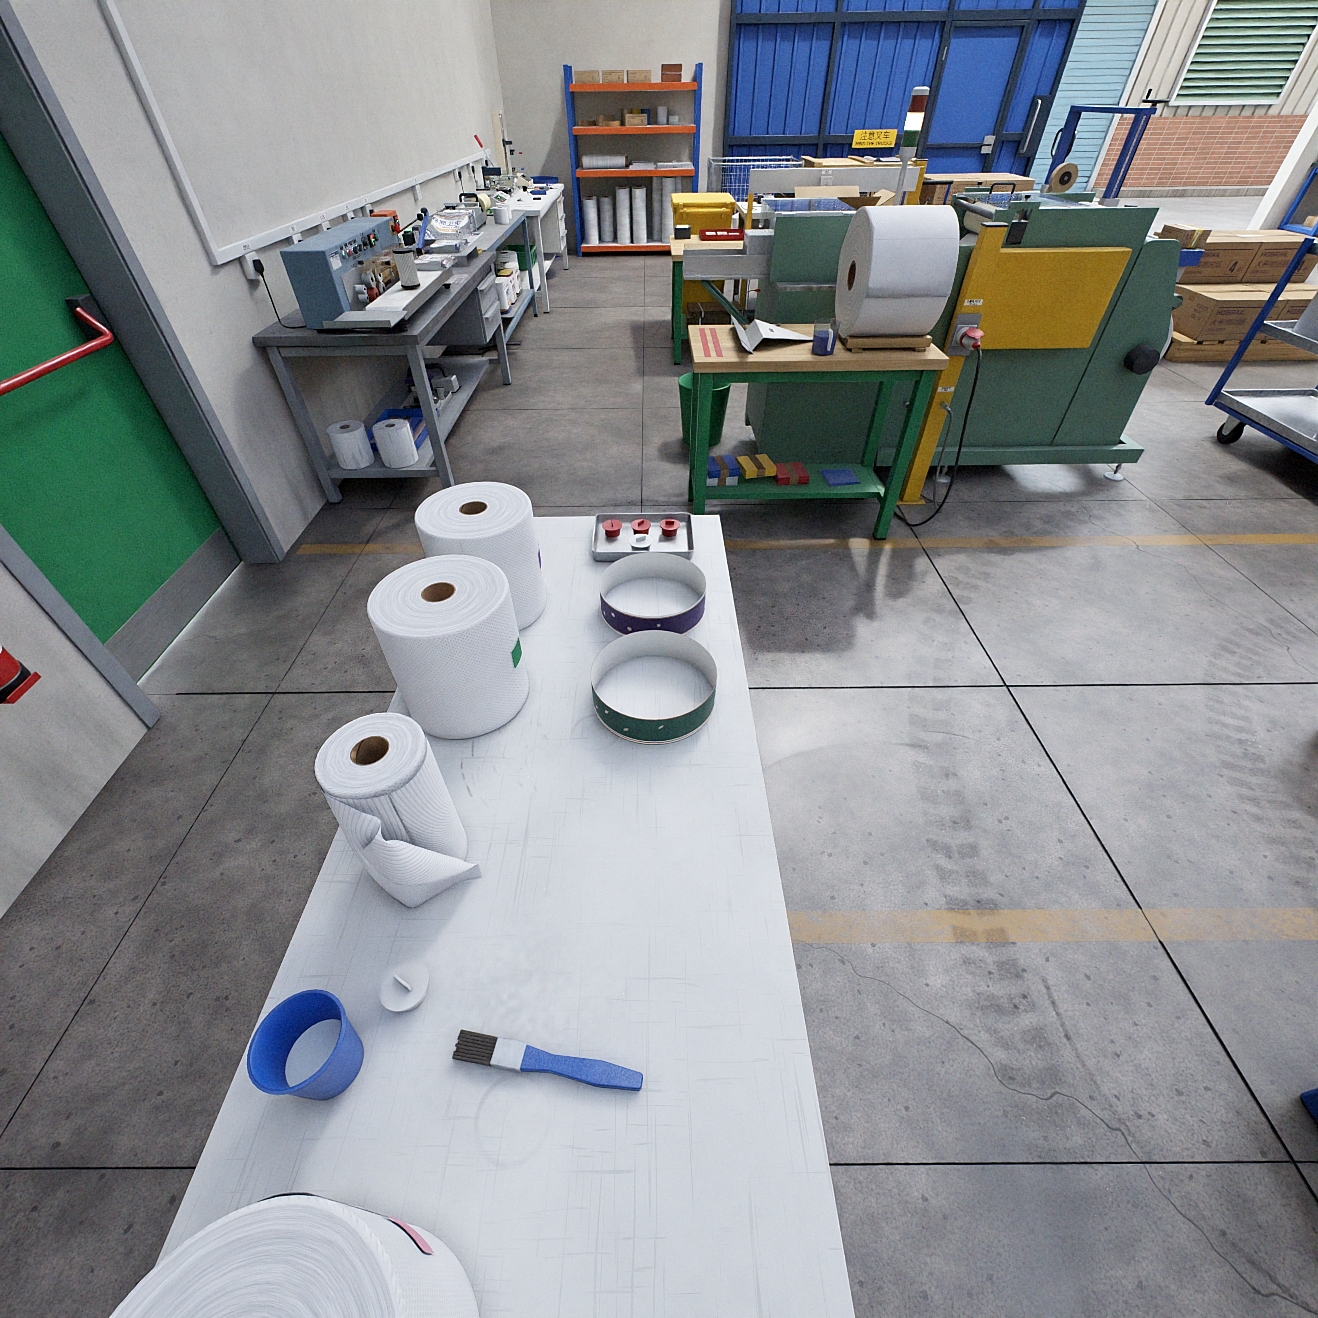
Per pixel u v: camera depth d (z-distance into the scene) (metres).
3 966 1.468
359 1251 0.375
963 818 1.736
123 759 1.919
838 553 2.730
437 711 0.898
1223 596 2.472
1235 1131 1.212
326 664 2.234
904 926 1.514
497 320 3.976
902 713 2.030
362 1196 0.554
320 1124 0.594
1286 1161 1.181
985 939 1.489
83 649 1.778
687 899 0.755
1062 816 1.738
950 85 6.899
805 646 2.278
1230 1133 1.210
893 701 2.070
